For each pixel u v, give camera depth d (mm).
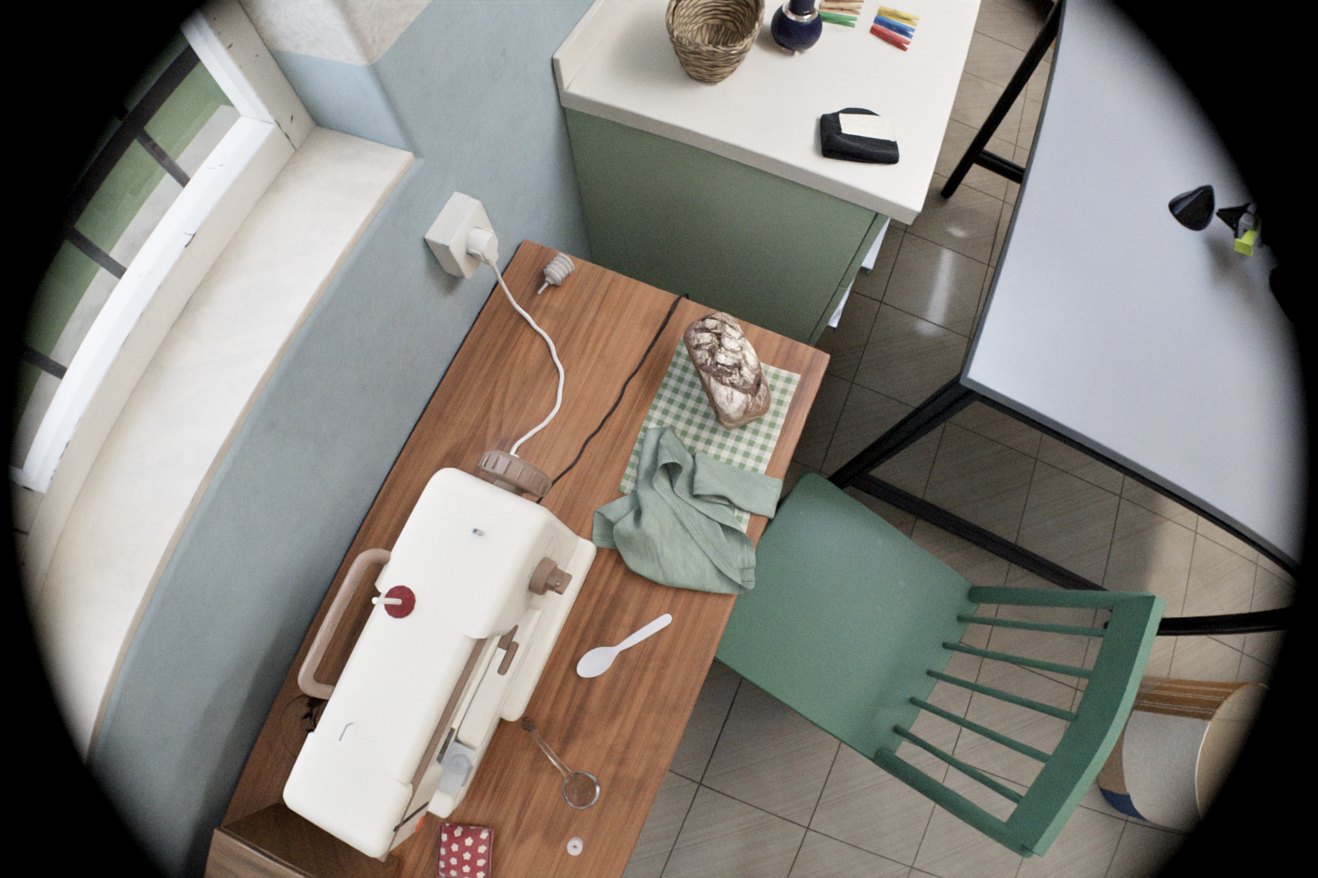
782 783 1408
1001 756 1417
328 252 590
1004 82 2032
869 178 808
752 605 1084
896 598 1087
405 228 672
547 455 855
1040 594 895
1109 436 758
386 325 716
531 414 871
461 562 532
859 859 1356
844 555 1108
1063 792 625
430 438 862
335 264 588
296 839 643
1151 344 797
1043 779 672
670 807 1394
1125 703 639
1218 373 786
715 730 1443
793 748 1431
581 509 833
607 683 771
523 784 737
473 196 778
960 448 1639
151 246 546
